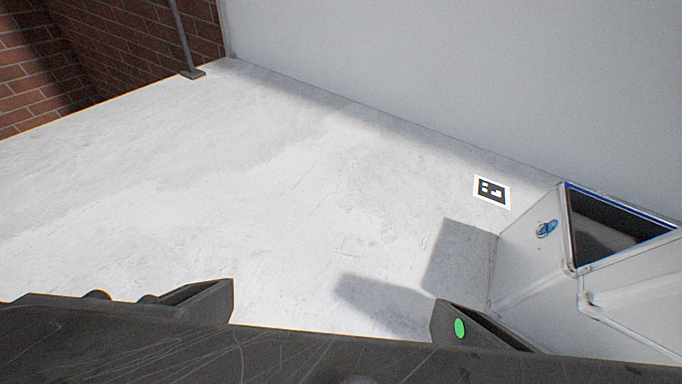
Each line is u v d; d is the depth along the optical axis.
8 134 1.524
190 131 0.657
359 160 0.669
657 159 0.615
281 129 0.716
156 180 0.534
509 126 0.715
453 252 0.512
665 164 0.614
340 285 0.435
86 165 0.536
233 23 0.903
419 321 0.412
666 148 0.595
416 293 0.444
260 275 0.428
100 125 0.626
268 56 0.926
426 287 0.454
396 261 0.481
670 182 0.632
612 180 0.686
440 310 0.091
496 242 0.537
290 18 0.799
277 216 0.514
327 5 0.727
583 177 0.713
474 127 0.760
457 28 0.627
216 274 0.419
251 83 0.872
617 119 0.601
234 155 0.618
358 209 0.555
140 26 1.212
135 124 0.646
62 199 0.475
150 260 0.420
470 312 0.084
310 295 0.417
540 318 0.377
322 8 0.738
